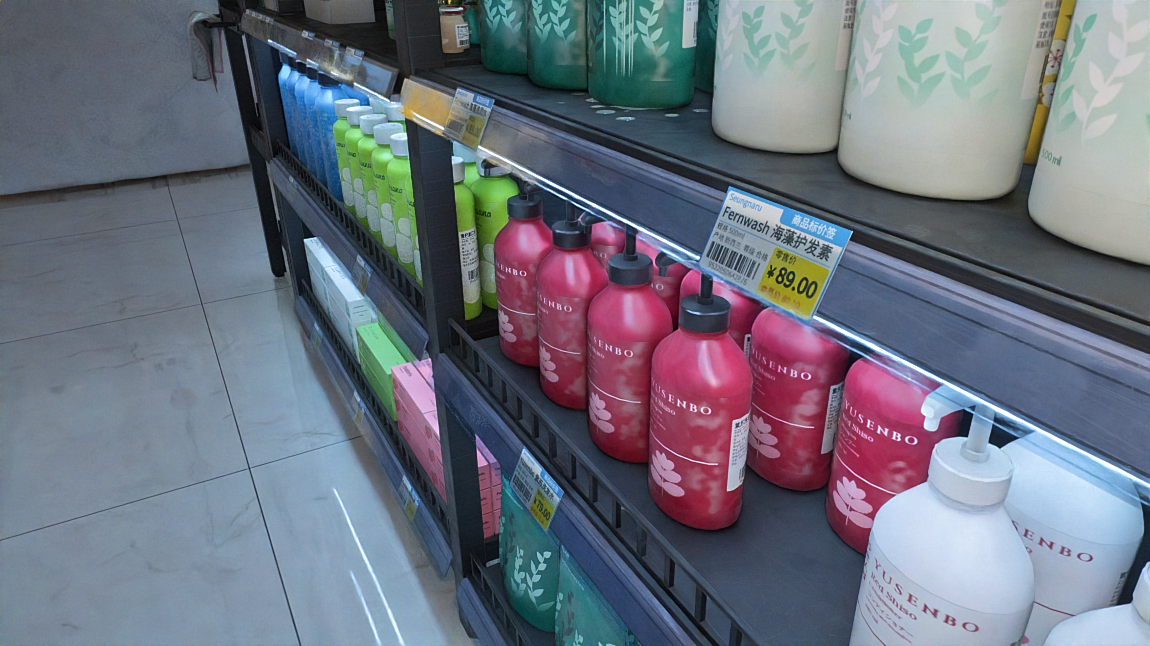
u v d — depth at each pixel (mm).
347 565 1129
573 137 455
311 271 1678
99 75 2828
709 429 512
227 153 3120
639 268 572
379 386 1293
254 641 1007
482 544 941
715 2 525
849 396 505
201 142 3068
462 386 756
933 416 319
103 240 2433
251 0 1470
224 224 2557
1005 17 282
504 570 890
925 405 321
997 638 352
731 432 514
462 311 806
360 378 1331
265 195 2031
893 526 378
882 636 392
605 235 758
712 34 534
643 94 497
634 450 616
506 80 626
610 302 585
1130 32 236
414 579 1102
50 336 1825
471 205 822
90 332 1841
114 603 1070
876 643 397
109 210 2717
